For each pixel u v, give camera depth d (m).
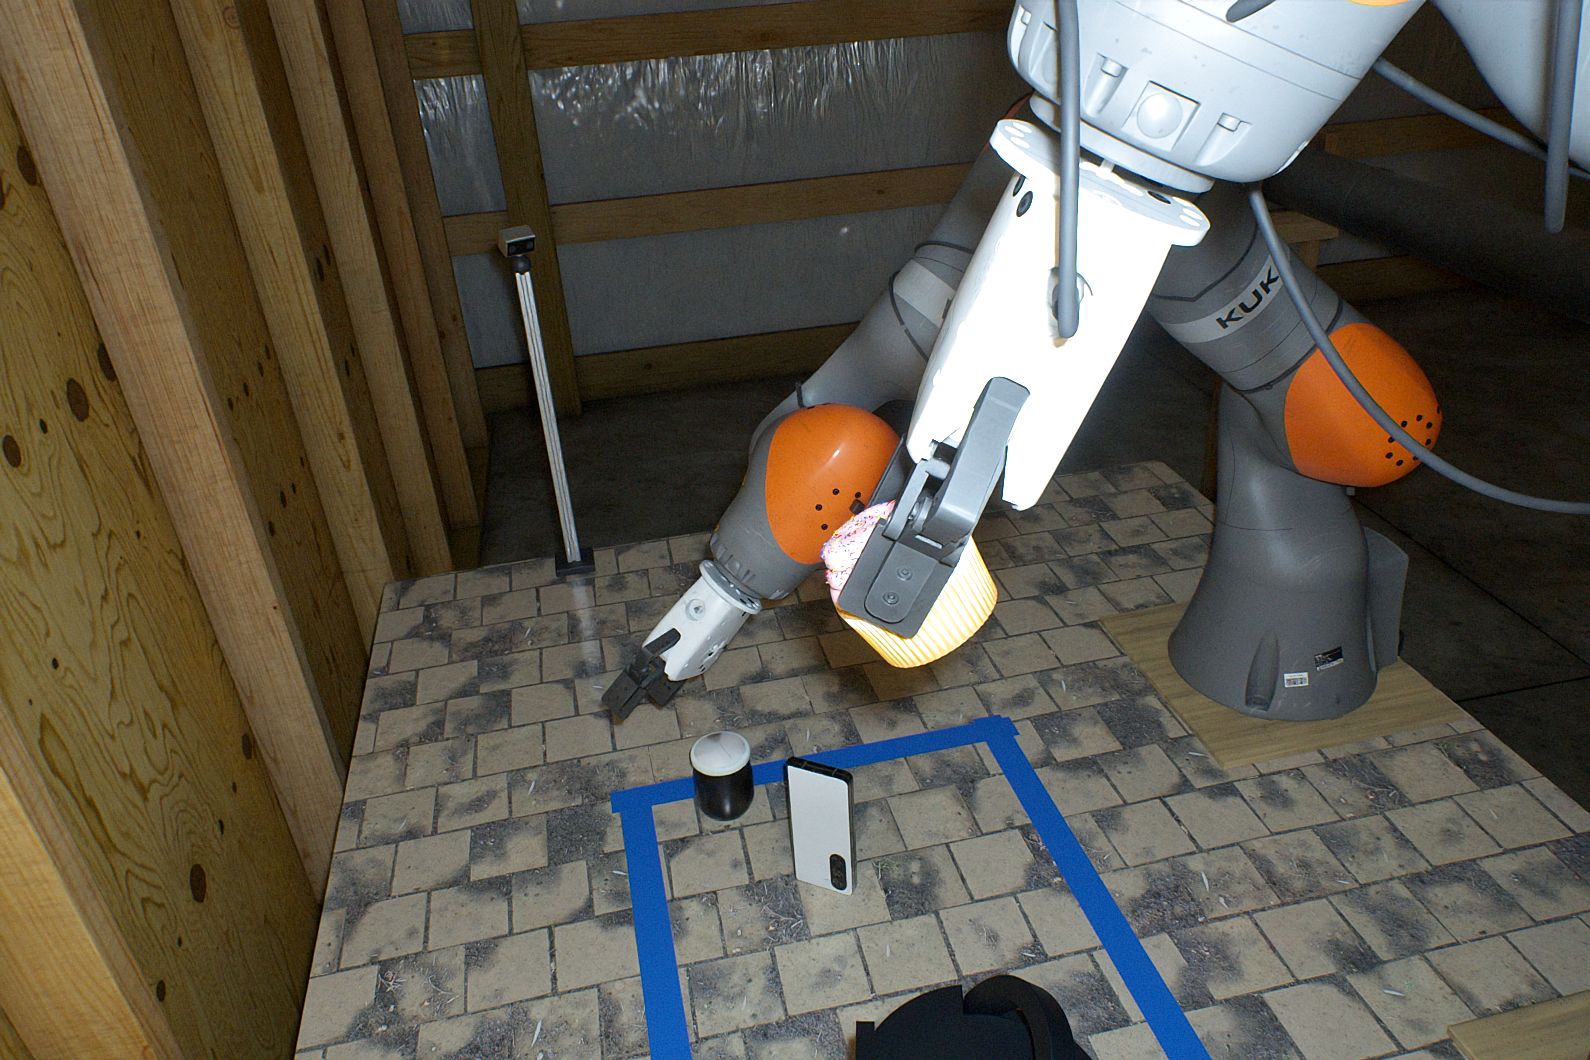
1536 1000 0.968
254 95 1.687
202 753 1.345
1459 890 1.076
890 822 1.201
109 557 1.182
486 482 3.723
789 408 1.105
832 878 1.110
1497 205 2.278
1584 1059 0.907
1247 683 1.300
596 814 1.239
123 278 1.211
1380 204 2.517
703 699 1.409
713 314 4.335
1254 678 1.304
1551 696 2.490
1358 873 1.101
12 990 0.880
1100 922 1.068
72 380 1.158
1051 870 1.129
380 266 2.440
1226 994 0.991
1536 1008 0.950
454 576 1.714
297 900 1.596
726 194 4.089
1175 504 1.775
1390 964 1.008
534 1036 0.997
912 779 1.258
